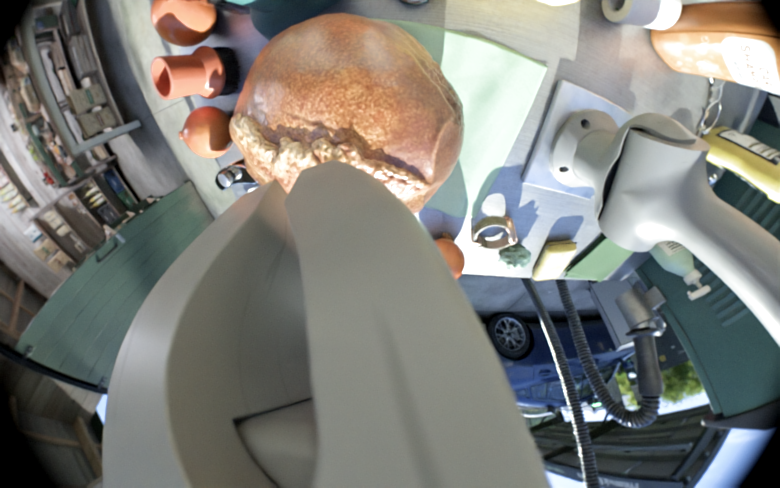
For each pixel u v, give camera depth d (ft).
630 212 0.315
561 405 4.762
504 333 6.973
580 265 0.995
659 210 0.234
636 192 0.283
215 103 0.632
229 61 0.470
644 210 0.271
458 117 0.385
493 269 1.189
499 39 0.410
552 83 0.456
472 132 0.637
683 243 0.190
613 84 0.373
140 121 3.097
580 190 0.663
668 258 0.582
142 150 3.907
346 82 0.279
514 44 0.408
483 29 0.400
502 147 0.662
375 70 0.279
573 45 0.347
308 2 0.321
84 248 3.145
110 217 4.509
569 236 0.897
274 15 0.307
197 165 4.233
